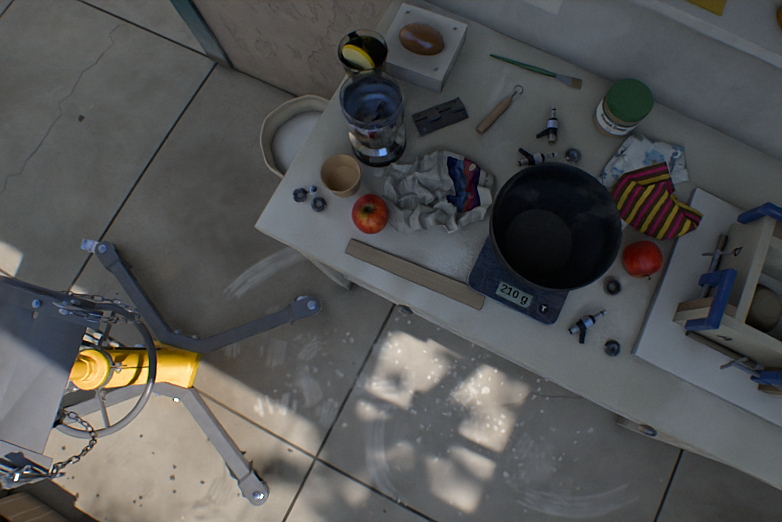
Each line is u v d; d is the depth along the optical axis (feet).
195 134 5.889
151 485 4.950
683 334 2.520
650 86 2.804
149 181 5.747
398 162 2.808
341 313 5.381
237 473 4.683
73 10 6.346
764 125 2.624
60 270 5.492
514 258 2.595
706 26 1.849
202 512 4.892
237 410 5.137
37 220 5.636
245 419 5.128
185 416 5.119
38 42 6.230
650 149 2.767
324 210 2.742
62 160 5.819
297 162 2.810
